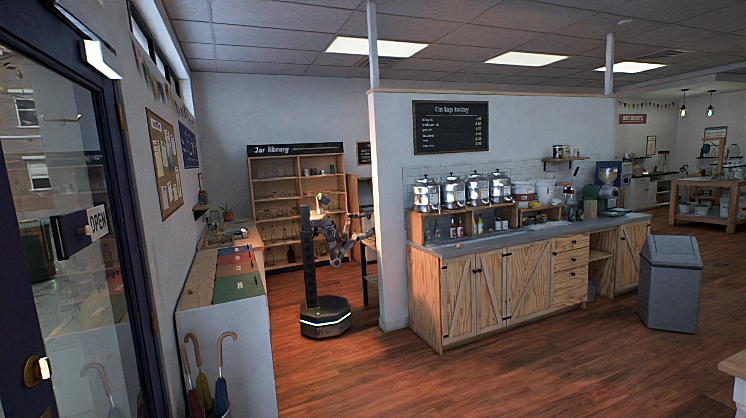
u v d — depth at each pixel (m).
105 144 1.152
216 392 1.707
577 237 3.347
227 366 1.902
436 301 2.846
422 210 3.013
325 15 3.176
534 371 2.603
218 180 5.050
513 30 3.852
